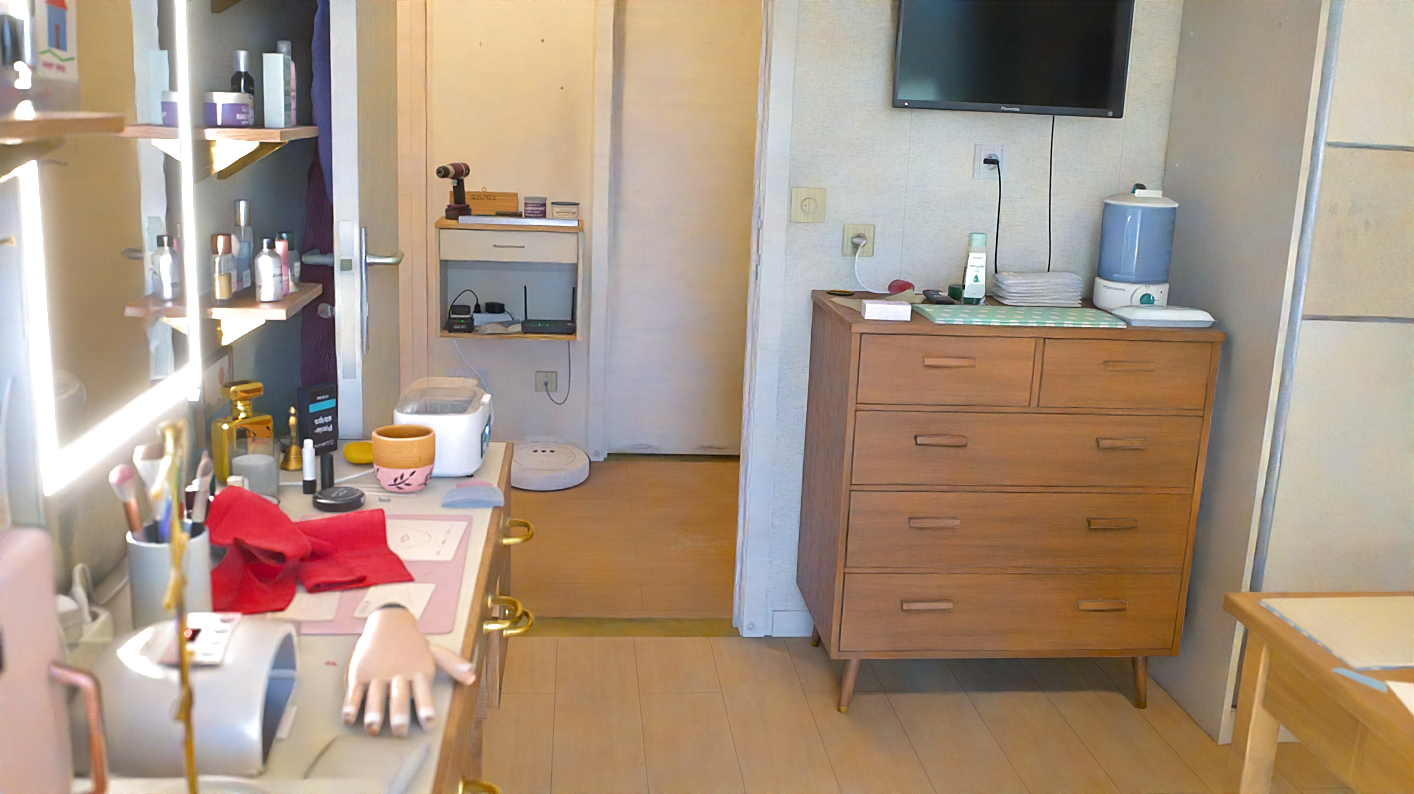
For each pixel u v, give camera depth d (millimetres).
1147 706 2931
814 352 3022
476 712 1882
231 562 1437
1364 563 2706
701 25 4501
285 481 1858
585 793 2471
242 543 1443
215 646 1097
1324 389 2604
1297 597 1615
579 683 2939
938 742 2729
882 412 2655
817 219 3015
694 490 4443
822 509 2888
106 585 1444
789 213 3014
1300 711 1503
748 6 4501
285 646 1223
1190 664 2889
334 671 1258
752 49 4536
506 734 2688
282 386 2417
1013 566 2763
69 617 1185
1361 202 2520
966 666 3113
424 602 1431
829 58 2941
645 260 4672
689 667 3048
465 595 1465
